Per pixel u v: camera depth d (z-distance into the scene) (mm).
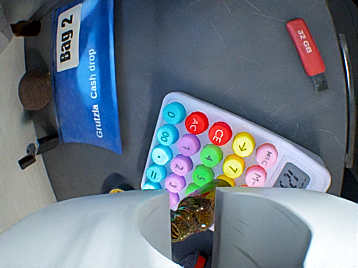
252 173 150
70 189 309
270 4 122
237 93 159
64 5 213
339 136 126
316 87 121
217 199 84
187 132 176
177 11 158
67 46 206
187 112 171
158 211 59
